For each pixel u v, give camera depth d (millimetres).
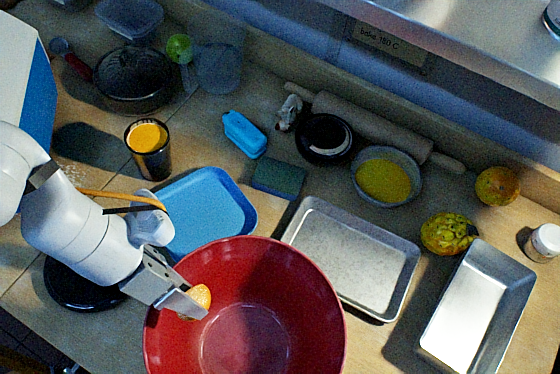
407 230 923
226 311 814
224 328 801
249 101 1059
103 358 768
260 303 820
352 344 807
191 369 749
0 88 741
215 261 758
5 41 782
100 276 503
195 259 726
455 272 812
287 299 798
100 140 979
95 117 1008
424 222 934
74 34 1125
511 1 578
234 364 773
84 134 984
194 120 1022
